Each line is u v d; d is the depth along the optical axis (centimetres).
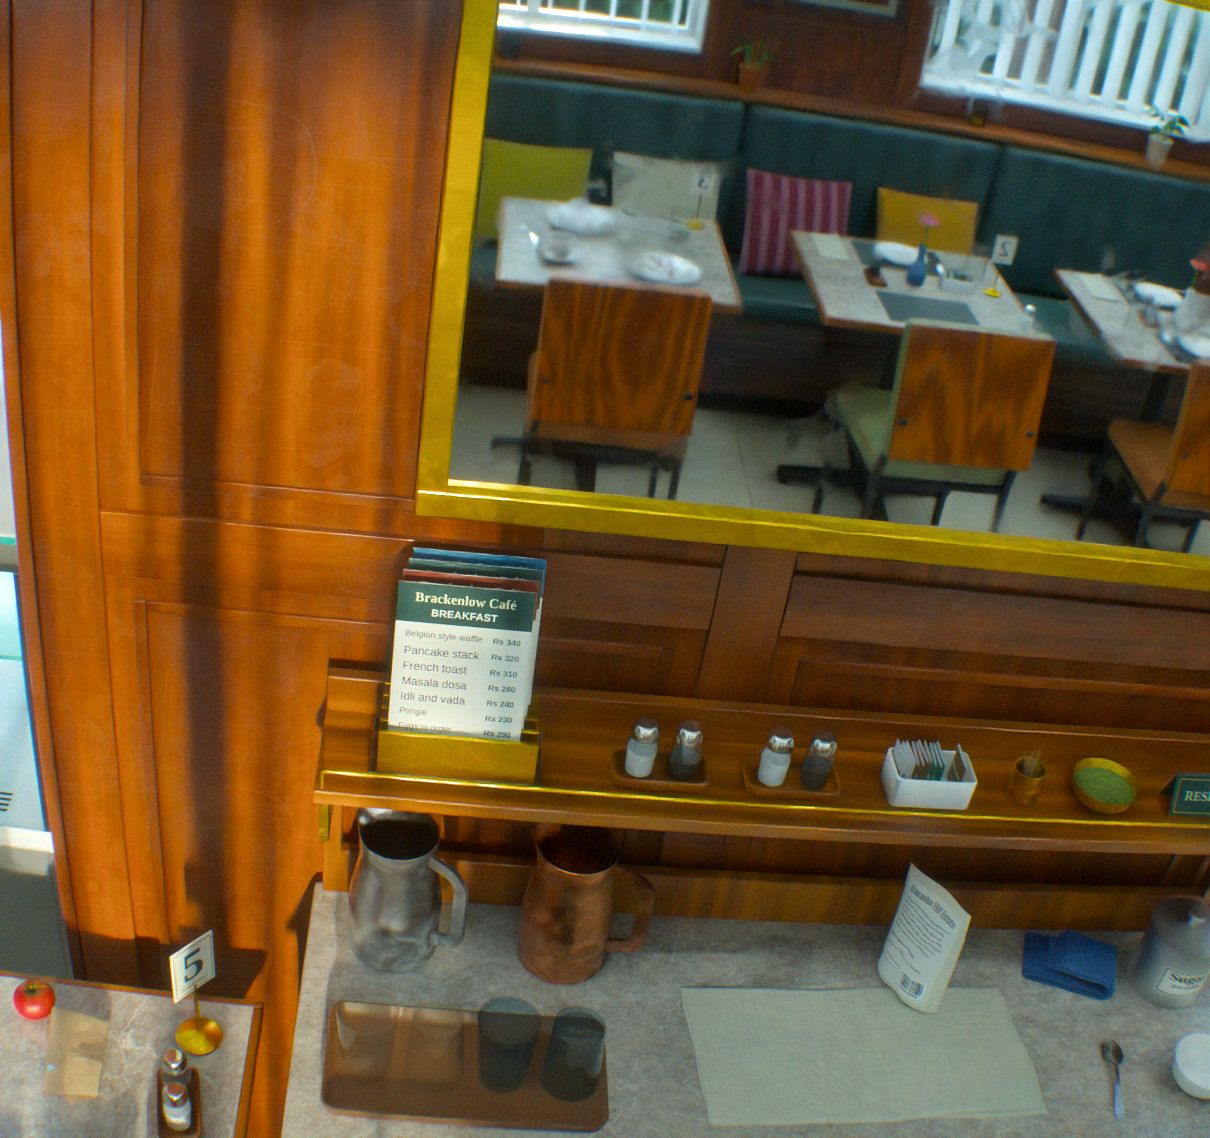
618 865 181.1
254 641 177.9
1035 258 152.0
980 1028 190.0
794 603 176.9
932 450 164.5
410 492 167.4
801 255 151.1
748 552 172.7
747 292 153.1
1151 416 163.1
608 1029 183.1
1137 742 187.7
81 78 137.9
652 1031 183.8
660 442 162.6
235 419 161.2
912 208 148.5
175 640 177.4
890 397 160.6
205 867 198.8
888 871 204.4
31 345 153.7
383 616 176.7
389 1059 173.5
